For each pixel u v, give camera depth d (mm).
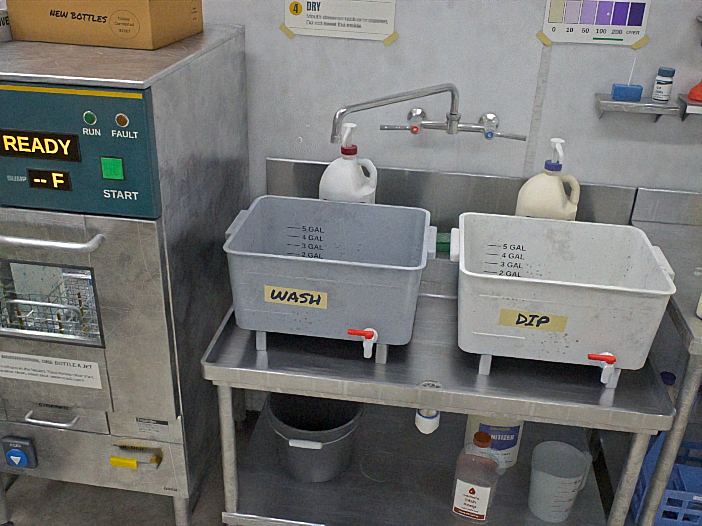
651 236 1929
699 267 1769
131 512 2149
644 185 1990
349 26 1902
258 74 1999
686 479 1927
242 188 2055
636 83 1868
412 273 1579
